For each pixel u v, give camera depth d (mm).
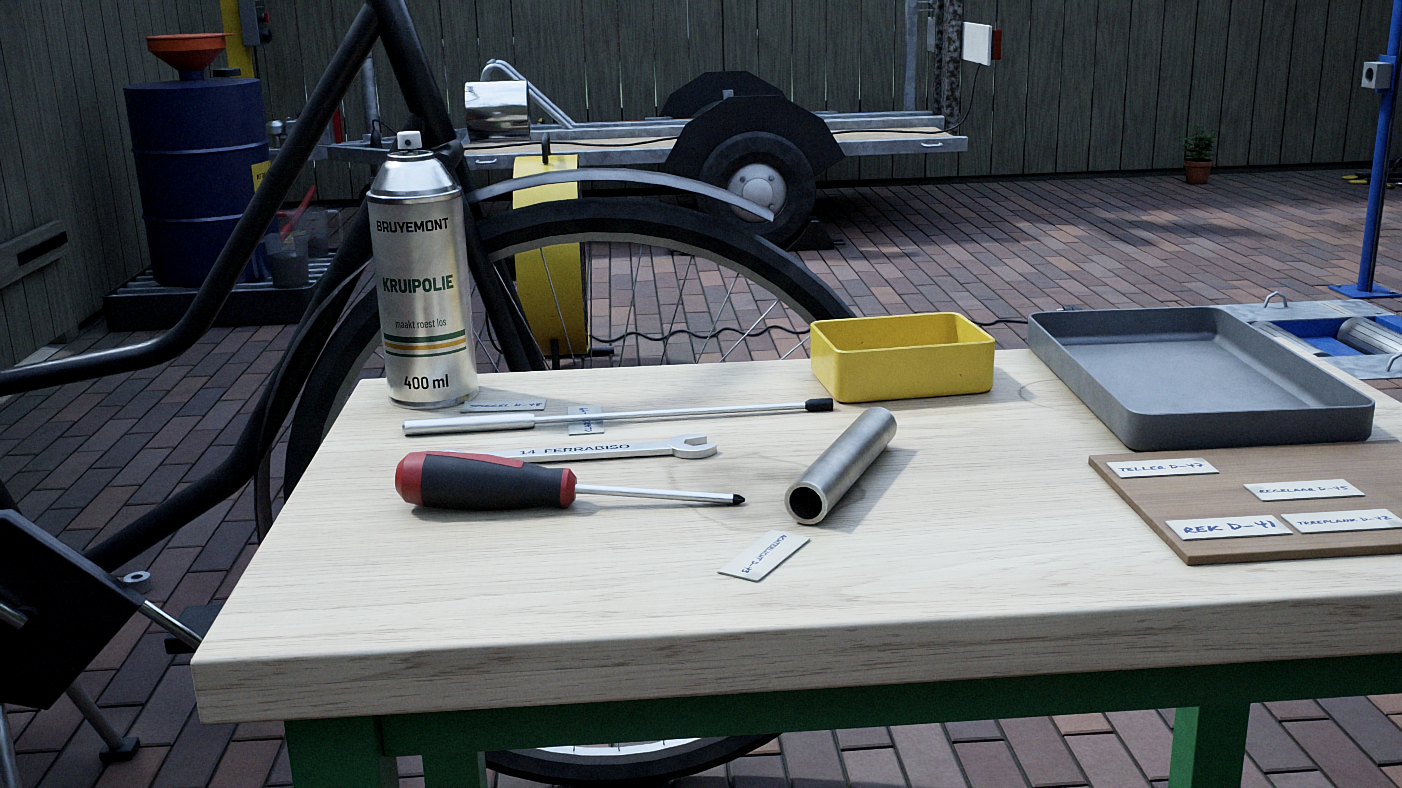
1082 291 3830
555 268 2859
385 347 963
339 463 861
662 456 857
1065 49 5593
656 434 898
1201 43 5624
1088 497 773
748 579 680
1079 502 766
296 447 1398
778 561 698
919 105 5622
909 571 686
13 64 3261
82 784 1602
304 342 1364
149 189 3712
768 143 4357
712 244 1363
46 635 1390
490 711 683
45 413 2997
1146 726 1660
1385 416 893
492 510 778
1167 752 1605
